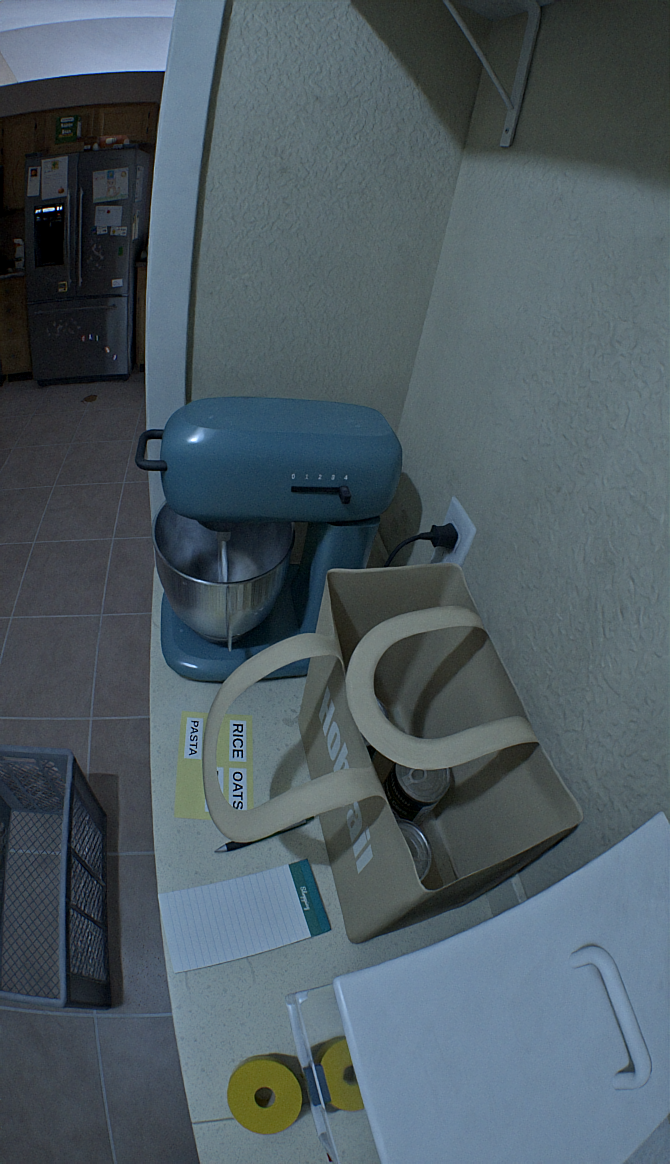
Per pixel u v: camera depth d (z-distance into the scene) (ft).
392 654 2.033
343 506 1.915
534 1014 0.533
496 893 1.602
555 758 1.414
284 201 1.681
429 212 1.851
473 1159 0.351
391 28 1.229
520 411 1.573
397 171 1.693
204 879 1.540
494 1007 0.545
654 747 1.007
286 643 1.356
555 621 1.444
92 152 7.044
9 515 6.801
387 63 1.341
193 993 1.211
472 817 1.663
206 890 1.493
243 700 2.176
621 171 0.914
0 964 2.590
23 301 9.056
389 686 2.197
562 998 0.552
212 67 1.185
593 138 0.973
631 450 1.094
